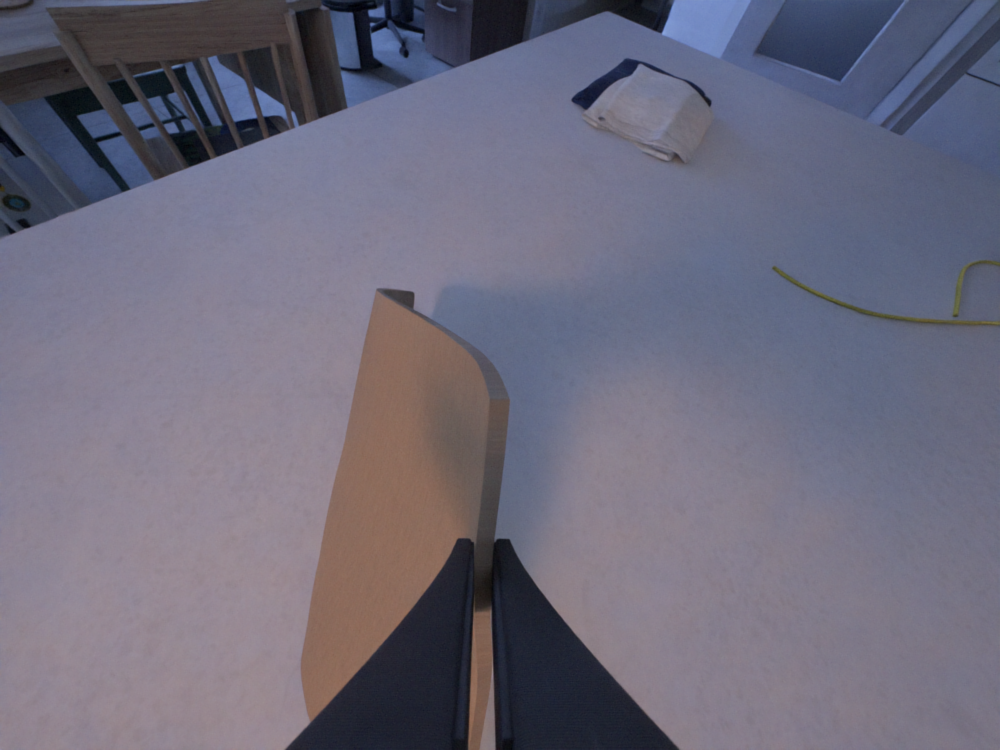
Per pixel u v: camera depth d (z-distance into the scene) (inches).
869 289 19.35
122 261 14.27
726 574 11.28
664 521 11.85
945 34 64.91
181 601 9.30
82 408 11.34
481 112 23.53
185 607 9.25
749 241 20.15
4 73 30.07
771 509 12.52
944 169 28.03
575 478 12.20
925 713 10.10
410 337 6.17
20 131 27.04
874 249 21.31
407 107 22.70
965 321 18.69
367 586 6.64
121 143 69.16
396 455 6.38
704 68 32.29
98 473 10.50
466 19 90.22
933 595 11.75
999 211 25.69
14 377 11.55
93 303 13.20
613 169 22.10
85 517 9.93
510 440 12.58
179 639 8.93
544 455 12.46
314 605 8.05
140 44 25.74
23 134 27.25
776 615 10.87
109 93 26.90
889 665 10.59
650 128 23.93
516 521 11.28
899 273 20.42
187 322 13.29
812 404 15.02
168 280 14.10
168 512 10.24
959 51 65.43
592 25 34.19
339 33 87.61
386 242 16.60
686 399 14.35
